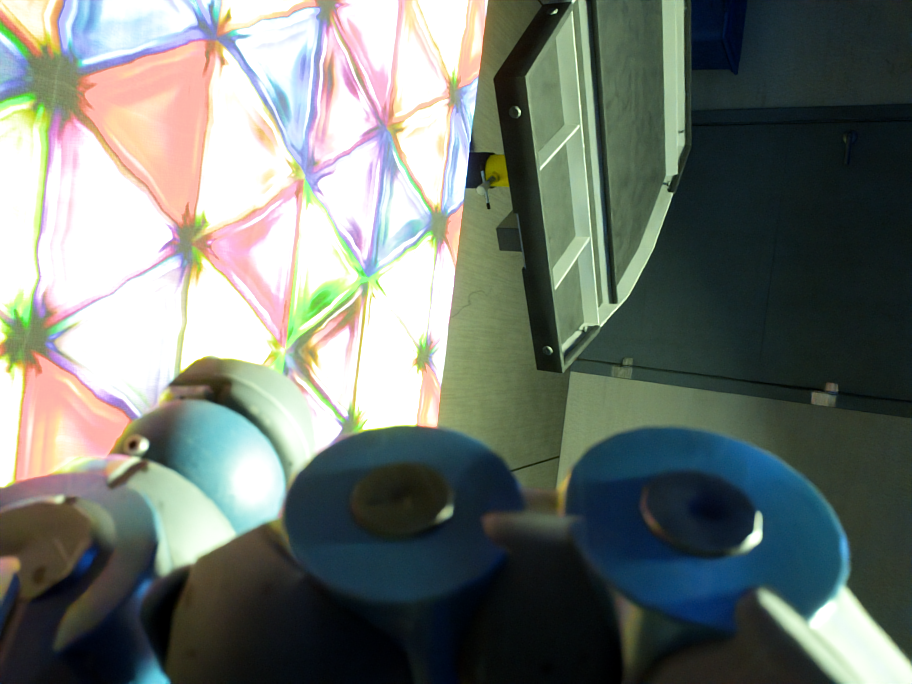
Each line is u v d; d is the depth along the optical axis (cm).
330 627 5.4
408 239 40.3
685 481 6.3
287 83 30.5
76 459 8.7
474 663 5.8
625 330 322.3
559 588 5.6
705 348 306.2
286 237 31.7
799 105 292.3
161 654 6.2
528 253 85.5
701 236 308.4
